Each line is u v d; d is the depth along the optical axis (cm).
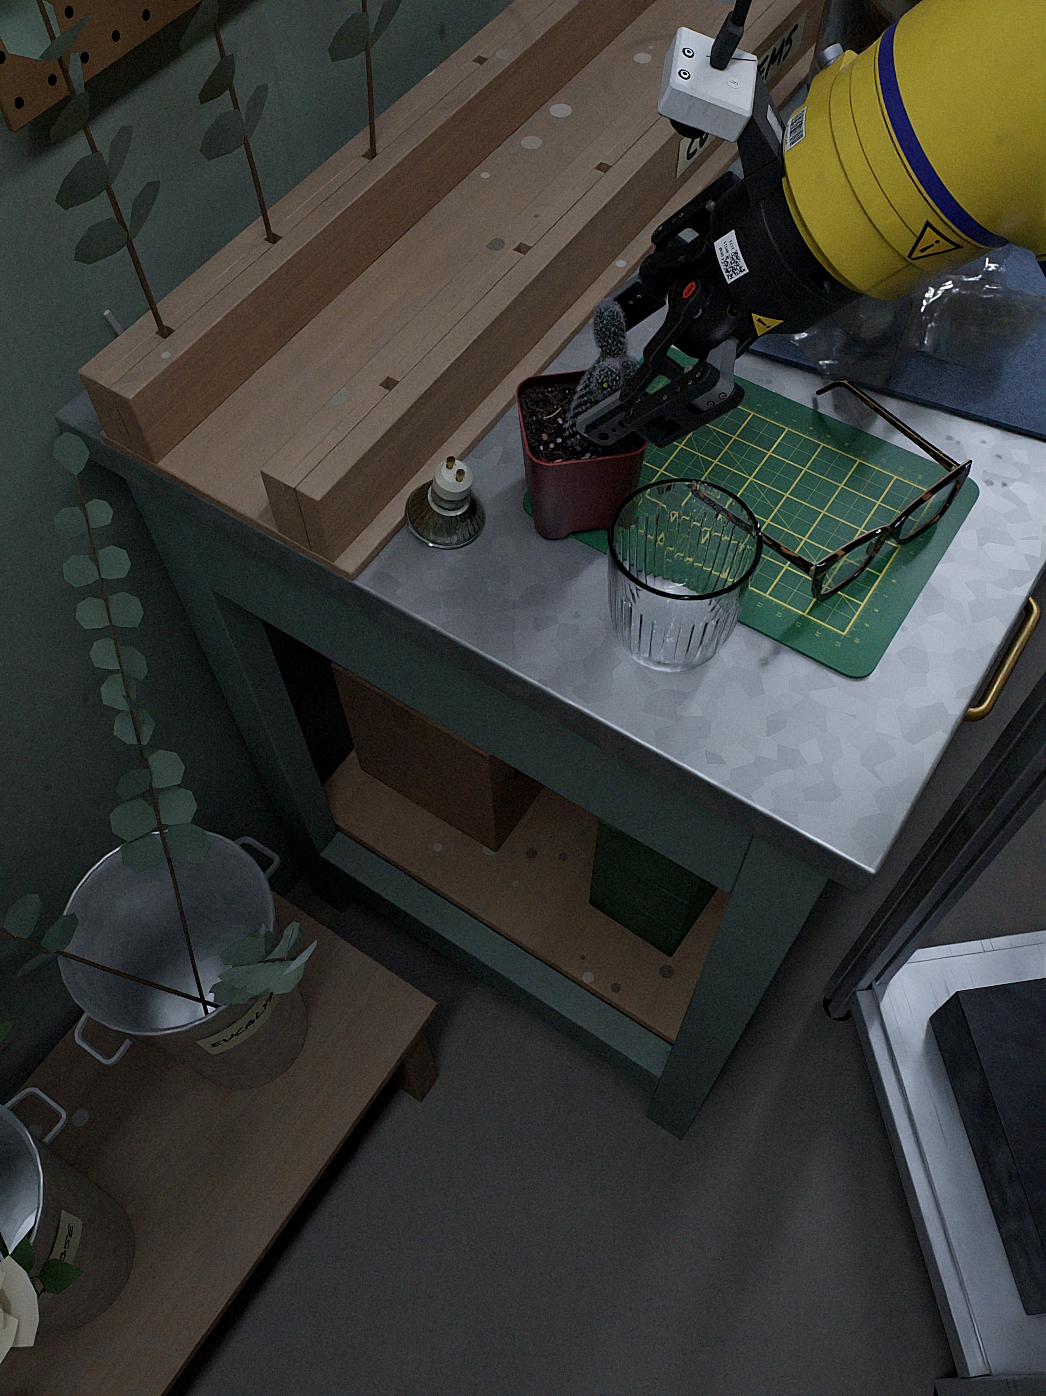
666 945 125.9
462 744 115.8
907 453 74.8
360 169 80.5
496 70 86.1
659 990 126.4
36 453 80.7
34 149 69.0
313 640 87.2
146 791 113.9
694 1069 113.6
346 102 90.3
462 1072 143.9
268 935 90.8
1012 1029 120.3
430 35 95.0
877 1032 131.5
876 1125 139.7
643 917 124.0
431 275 83.3
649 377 58.3
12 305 73.1
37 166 69.8
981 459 74.8
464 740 115.4
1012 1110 116.2
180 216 81.4
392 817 137.7
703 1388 126.2
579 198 78.4
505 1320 130.0
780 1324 129.2
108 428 74.7
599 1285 131.5
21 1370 104.0
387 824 137.2
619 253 83.9
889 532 67.5
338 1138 113.5
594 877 123.4
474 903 132.0
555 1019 130.7
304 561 72.5
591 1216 135.2
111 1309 106.3
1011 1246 117.0
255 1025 98.9
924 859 107.9
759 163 49.4
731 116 47.0
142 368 70.9
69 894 111.1
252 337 76.6
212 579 89.9
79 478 85.4
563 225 76.9
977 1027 120.5
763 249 51.6
